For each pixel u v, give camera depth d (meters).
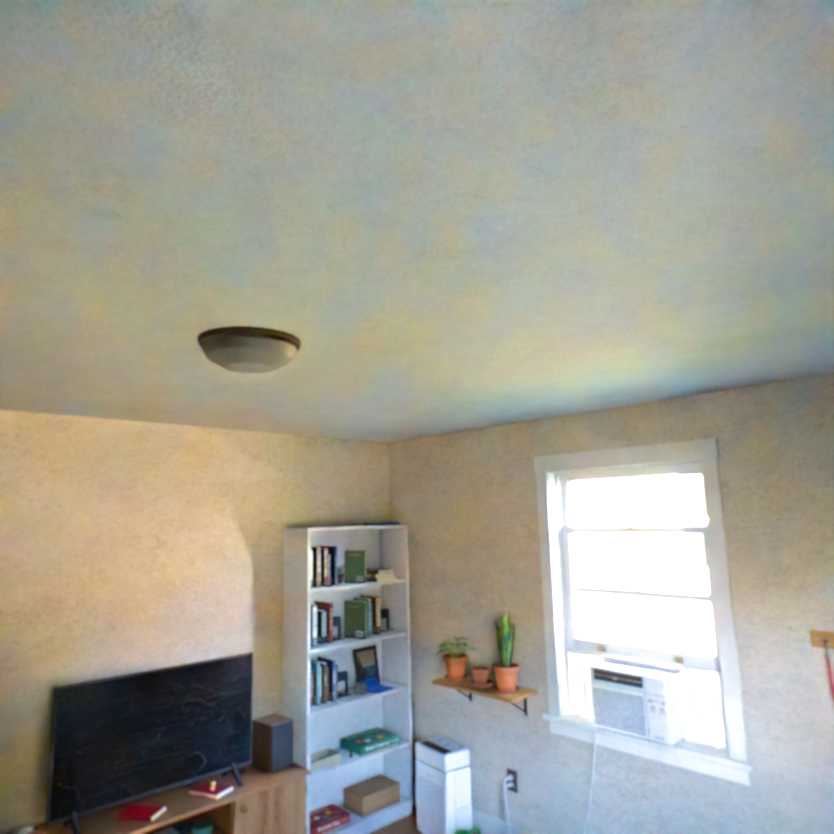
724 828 2.764
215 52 0.755
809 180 1.082
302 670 3.639
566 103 0.864
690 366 2.448
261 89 0.821
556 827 3.357
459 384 2.679
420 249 1.323
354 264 1.392
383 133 0.921
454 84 0.821
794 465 2.702
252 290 1.534
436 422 3.733
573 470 3.494
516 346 2.099
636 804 3.057
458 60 0.778
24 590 2.969
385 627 4.316
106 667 3.163
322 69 0.788
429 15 0.707
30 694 2.929
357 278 1.473
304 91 0.827
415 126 0.907
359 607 3.993
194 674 3.212
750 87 0.840
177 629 3.427
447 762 3.604
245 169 1.007
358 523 4.364
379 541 4.428
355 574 4.039
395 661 4.211
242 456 3.832
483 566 3.893
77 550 3.145
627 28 0.733
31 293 1.519
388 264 1.397
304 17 0.706
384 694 3.967
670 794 2.945
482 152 0.976
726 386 2.859
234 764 3.284
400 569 4.263
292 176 1.031
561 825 3.337
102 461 3.282
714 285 1.575
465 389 2.787
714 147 0.977
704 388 2.893
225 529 3.694
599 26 0.729
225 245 1.281
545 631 3.505
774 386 2.790
